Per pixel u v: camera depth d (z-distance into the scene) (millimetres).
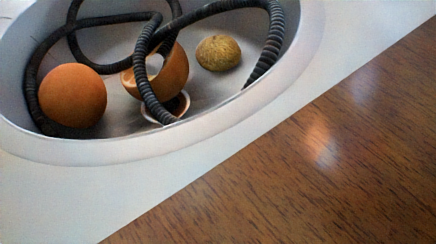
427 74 265
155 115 363
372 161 220
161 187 230
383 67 276
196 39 592
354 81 269
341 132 238
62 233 214
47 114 429
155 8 572
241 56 549
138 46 401
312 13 339
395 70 272
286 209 206
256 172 226
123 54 590
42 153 259
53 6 473
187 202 217
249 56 546
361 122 241
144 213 215
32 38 451
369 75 271
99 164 247
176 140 253
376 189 206
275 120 256
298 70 286
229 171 228
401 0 345
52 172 248
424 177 206
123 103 513
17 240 213
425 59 277
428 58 277
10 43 410
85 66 455
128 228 209
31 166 254
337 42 307
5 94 372
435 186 201
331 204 204
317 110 253
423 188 202
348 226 193
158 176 236
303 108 256
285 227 199
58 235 213
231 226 203
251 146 239
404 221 190
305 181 217
